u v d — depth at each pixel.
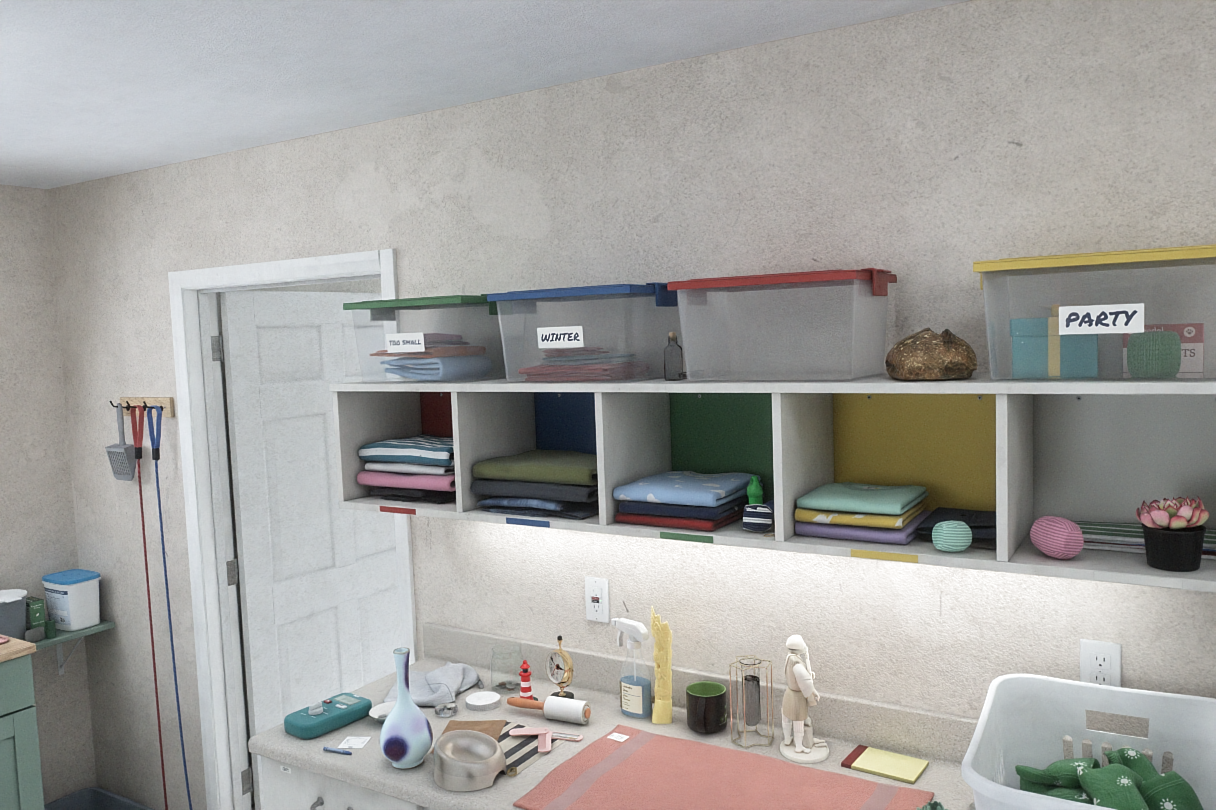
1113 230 1.731
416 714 2.027
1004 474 1.574
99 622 3.546
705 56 2.123
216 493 3.288
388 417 2.549
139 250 3.300
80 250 3.490
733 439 2.158
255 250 2.979
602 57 2.113
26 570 3.517
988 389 1.567
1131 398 1.731
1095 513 1.779
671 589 2.288
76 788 3.684
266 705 3.431
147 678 3.500
